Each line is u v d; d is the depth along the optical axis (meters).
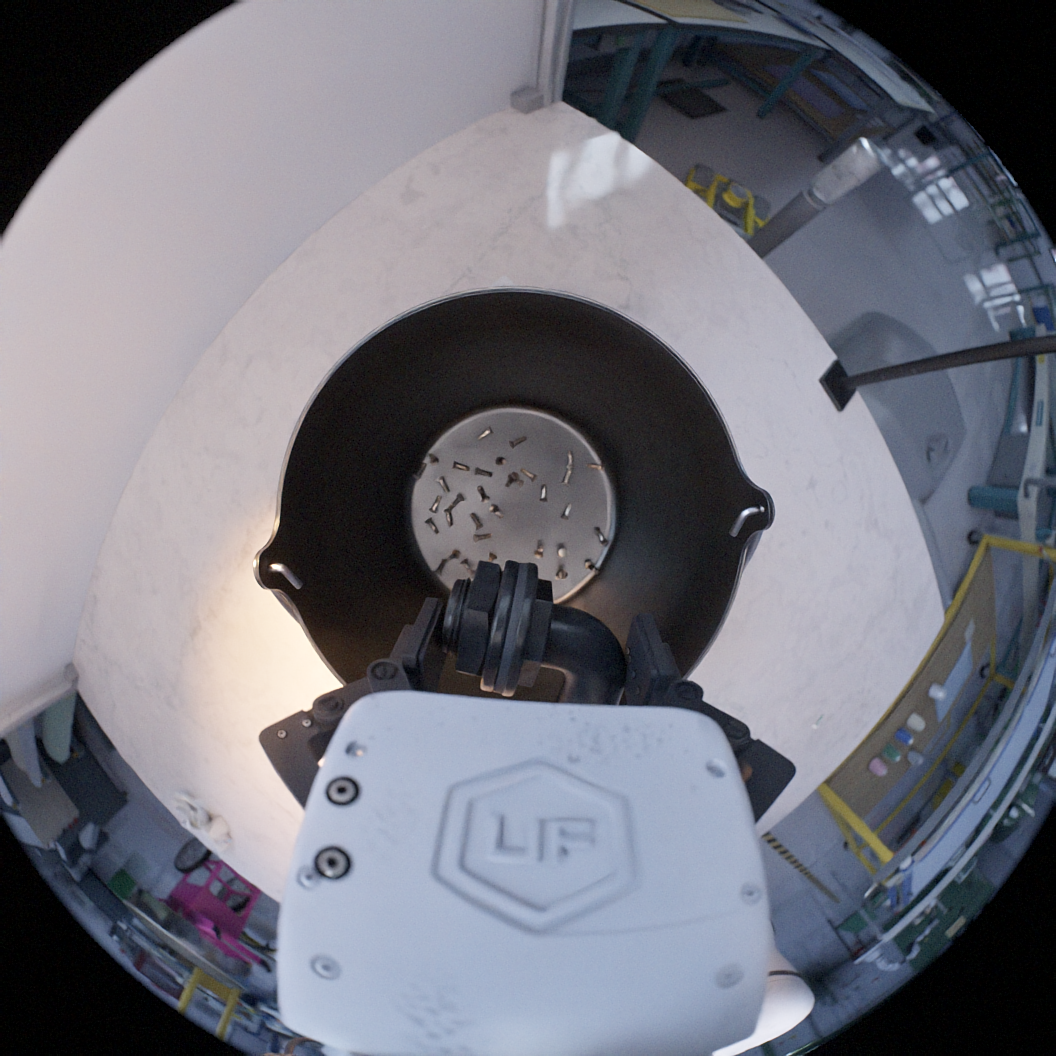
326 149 0.306
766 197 1.092
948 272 1.120
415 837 0.061
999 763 0.511
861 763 1.181
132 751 0.516
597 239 0.453
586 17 0.310
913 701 1.165
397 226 0.442
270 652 0.498
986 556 1.114
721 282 0.464
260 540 0.481
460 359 0.333
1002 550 1.329
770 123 1.027
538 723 0.092
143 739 0.512
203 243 0.290
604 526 0.489
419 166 0.429
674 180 0.442
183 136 0.133
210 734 0.511
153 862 1.404
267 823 0.535
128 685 0.498
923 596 0.532
